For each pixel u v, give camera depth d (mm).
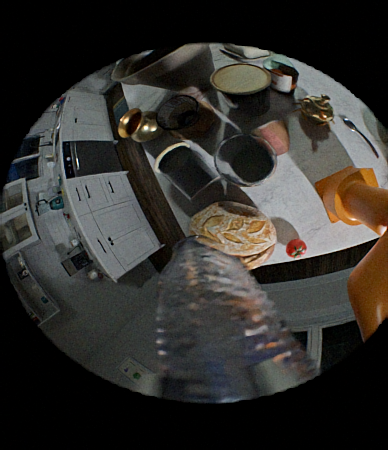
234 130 278
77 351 485
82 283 1163
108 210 1289
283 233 340
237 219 292
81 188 1031
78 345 578
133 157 1504
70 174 904
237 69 107
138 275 1957
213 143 312
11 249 336
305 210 294
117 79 103
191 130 286
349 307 589
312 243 316
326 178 238
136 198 1754
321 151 220
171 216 1637
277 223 337
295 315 891
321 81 96
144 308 1743
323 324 687
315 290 1064
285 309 1034
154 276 2194
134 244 1485
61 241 1091
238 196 349
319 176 248
